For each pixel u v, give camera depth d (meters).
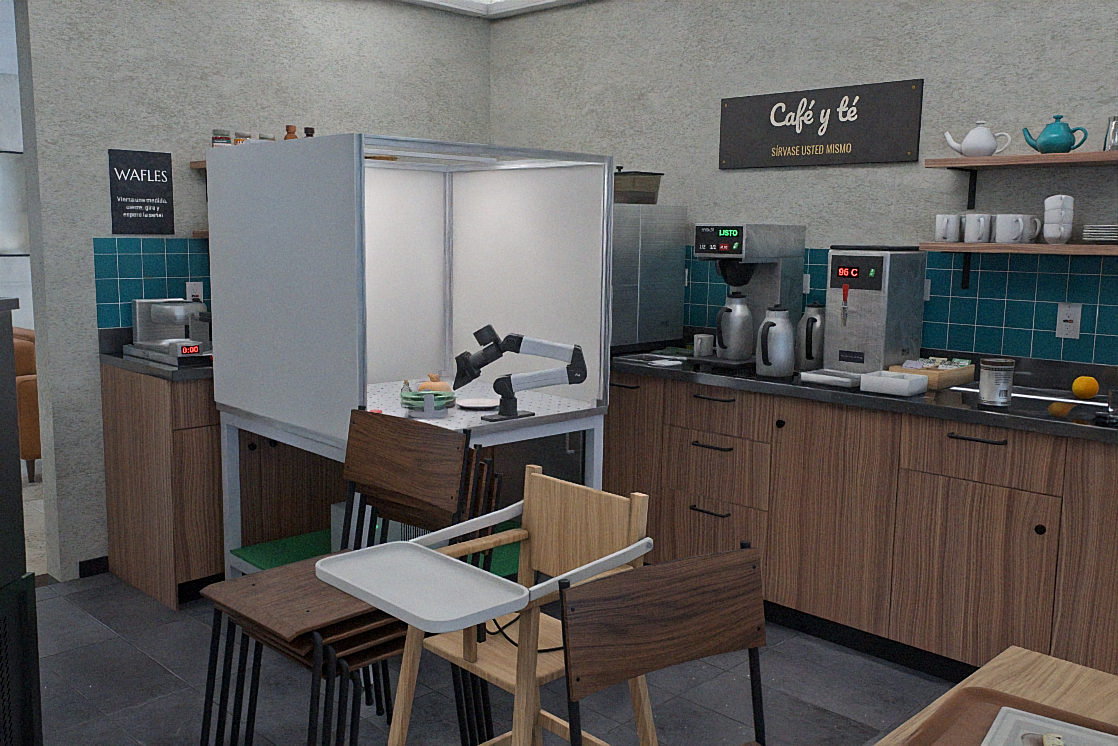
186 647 3.483
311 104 4.673
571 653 1.752
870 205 3.950
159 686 3.190
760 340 3.734
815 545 3.545
